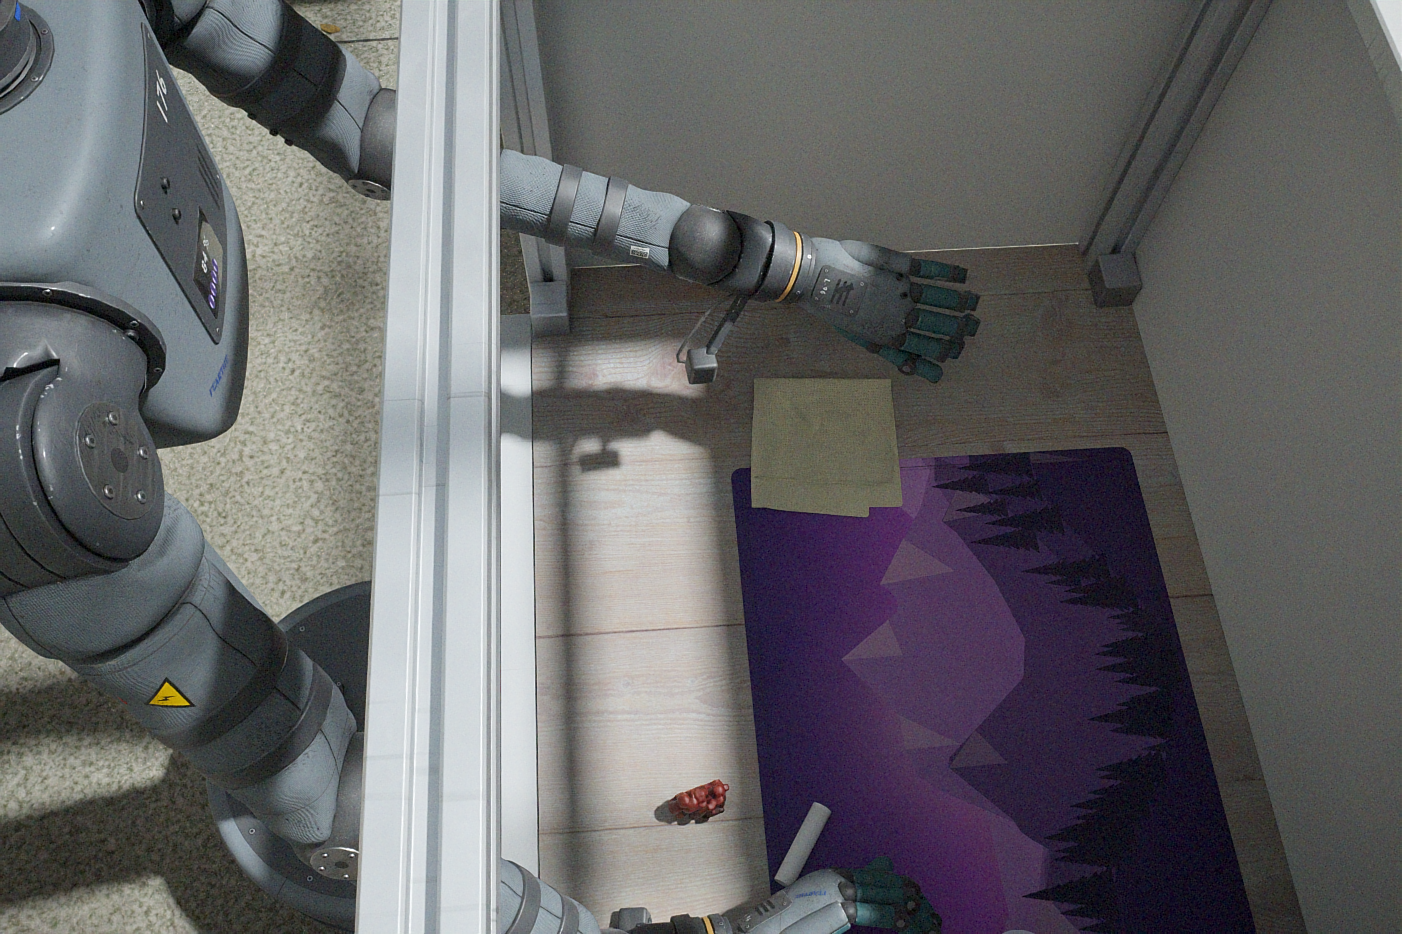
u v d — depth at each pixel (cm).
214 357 68.2
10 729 180.0
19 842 172.9
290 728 62.9
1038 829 100.4
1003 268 126.1
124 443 54.4
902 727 104.0
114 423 54.0
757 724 103.9
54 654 55.4
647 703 104.9
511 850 99.5
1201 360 110.0
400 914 38.2
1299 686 96.6
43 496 50.0
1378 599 85.6
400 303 48.3
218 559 118.7
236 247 74.6
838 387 118.2
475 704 41.2
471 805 39.7
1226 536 107.2
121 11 59.5
